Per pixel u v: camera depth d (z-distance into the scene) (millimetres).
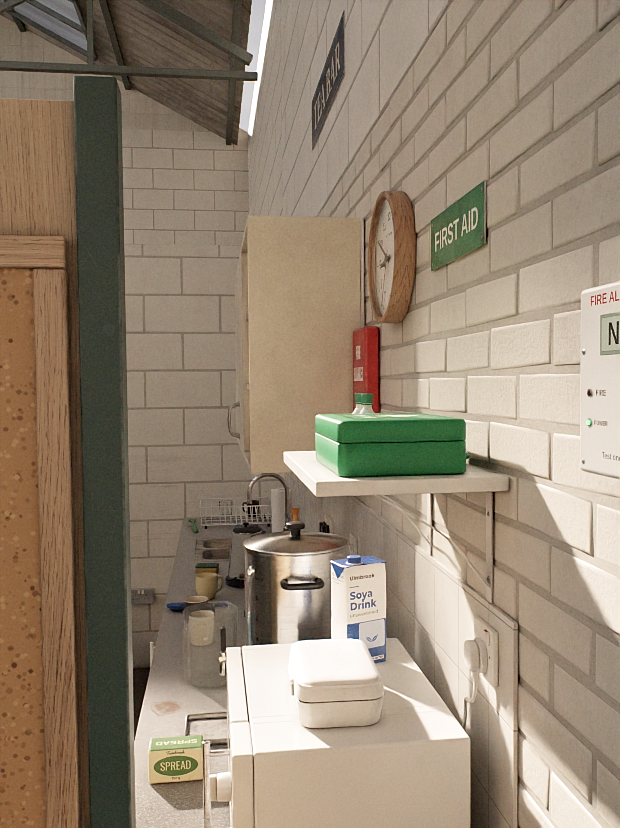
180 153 8511
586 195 890
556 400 979
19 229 721
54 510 720
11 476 719
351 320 2170
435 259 1477
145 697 1957
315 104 3103
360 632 1424
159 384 4561
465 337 1327
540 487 1029
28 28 8209
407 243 1623
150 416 4562
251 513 4322
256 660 1465
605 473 747
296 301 2147
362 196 2212
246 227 2196
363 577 1423
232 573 3029
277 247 2134
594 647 893
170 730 1768
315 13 3093
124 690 740
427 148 1536
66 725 730
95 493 728
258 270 2130
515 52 1093
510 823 1130
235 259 4589
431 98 1501
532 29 1032
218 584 3060
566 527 954
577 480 924
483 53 1216
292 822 1107
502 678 1153
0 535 720
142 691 4268
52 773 730
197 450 4607
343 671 1207
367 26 2089
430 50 1505
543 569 1026
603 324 743
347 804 1116
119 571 734
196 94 7652
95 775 739
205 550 3691
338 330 2166
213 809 1437
